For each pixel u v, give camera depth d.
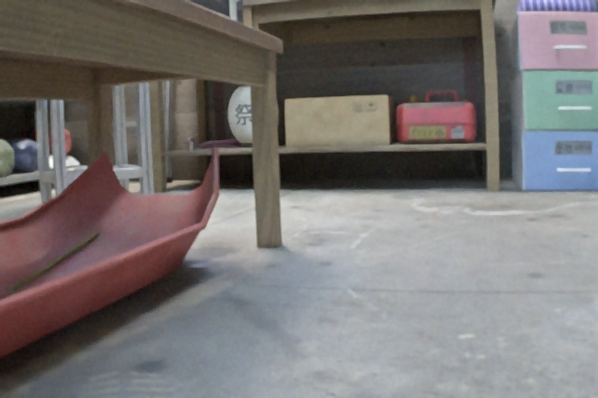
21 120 3.156
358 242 1.277
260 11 2.280
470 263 1.033
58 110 1.880
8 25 0.495
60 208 1.169
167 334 0.721
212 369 0.608
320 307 0.821
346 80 2.768
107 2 0.657
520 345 0.625
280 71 2.855
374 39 2.649
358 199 2.028
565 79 1.975
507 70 2.545
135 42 0.724
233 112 2.516
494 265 1.007
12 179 2.492
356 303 0.832
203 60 0.923
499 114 2.579
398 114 2.309
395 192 2.193
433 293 0.861
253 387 0.560
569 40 1.952
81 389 0.548
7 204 2.237
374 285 0.924
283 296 0.883
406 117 2.289
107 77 1.327
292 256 1.162
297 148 2.306
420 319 0.746
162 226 1.164
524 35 2.004
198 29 0.903
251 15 2.269
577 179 2.003
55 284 0.591
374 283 0.936
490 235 1.282
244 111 2.485
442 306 0.795
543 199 1.832
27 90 1.104
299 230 1.456
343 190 2.330
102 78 1.331
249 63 1.123
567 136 1.998
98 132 1.350
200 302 0.861
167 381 0.576
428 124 2.262
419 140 2.287
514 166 2.449
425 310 0.782
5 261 0.989
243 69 1.093
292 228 1.489
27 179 2.596
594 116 1.959
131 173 2.055
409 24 2.594
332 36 2.704
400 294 0.866
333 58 2.773
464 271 0.979
